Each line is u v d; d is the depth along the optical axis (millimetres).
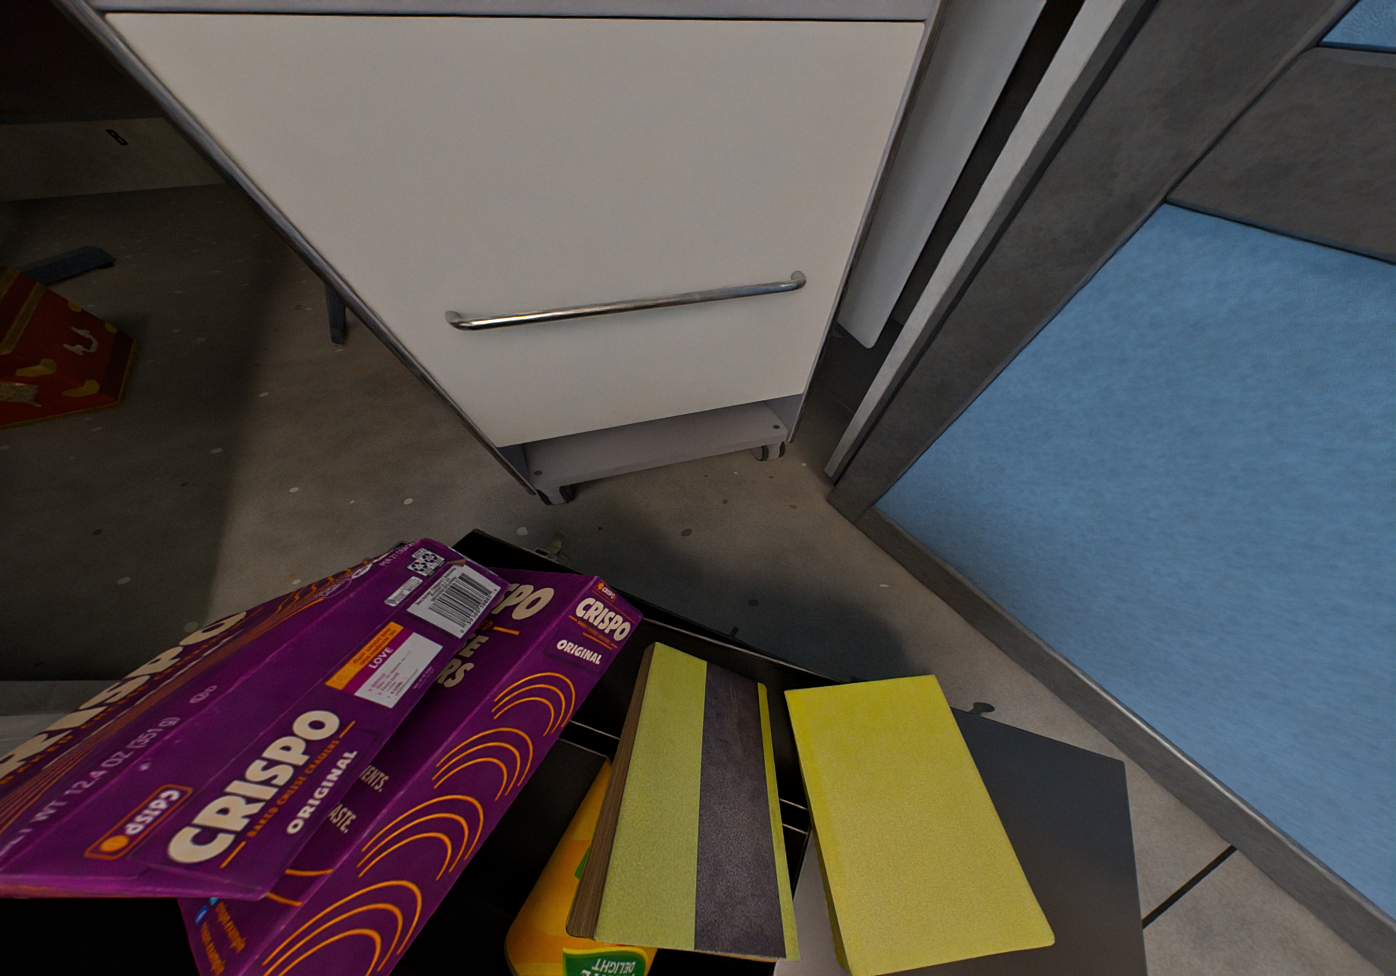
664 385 470
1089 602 403
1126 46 220
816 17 230
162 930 218
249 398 829
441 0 189
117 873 103
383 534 646
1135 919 225
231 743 129
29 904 208
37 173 1374
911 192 405
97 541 626
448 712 194
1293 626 283
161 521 650
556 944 187
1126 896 231
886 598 602
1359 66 156
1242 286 214
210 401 821
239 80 194
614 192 280
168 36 178
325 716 150
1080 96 249
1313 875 375
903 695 276
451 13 194
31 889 119
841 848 228
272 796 130
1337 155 170
